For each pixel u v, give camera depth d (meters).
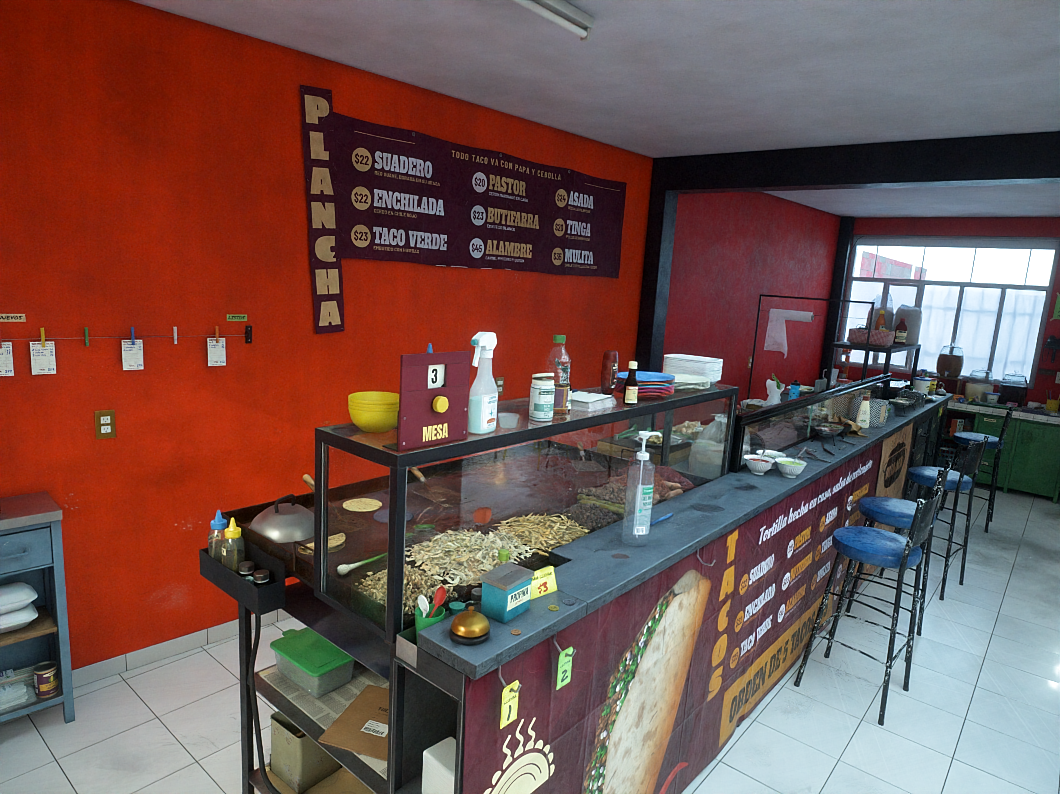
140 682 2.808
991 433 6.573
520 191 4.044
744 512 2.324
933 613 3.899
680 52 2.681
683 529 2.123
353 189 3.255
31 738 2.436
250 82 2.836
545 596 1.615
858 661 3.332
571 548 1.916
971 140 3.679
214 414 2.966
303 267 3.148
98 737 2.467
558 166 4.248
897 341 5.405
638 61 2.823
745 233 6.126
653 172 4.951
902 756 2.647
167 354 2.785
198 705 2.688
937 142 3.784
